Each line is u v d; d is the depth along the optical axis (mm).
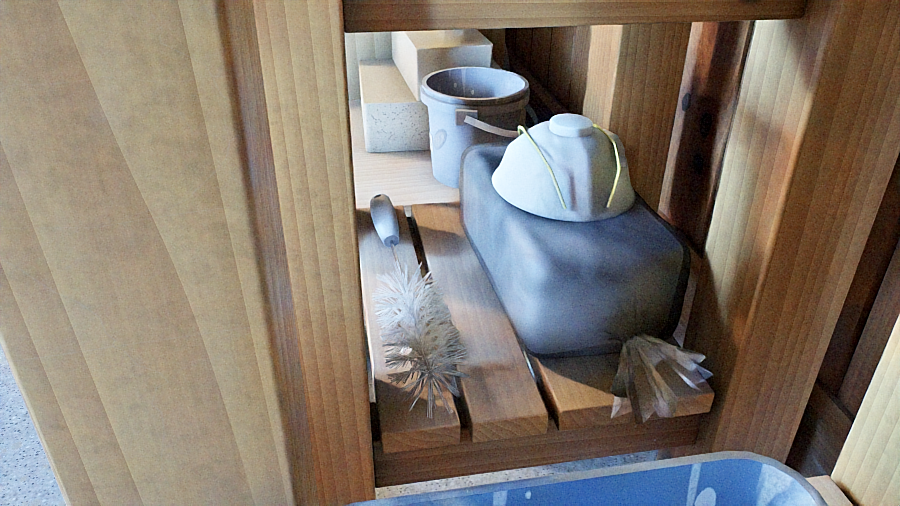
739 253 467
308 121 339
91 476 208
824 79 379
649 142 689
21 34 144
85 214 167
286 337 230
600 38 671
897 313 488
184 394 199
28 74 149
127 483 212
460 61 992
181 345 190
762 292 451
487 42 1001
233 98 159
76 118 155
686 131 757
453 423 471
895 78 387
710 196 720
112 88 153
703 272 516
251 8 205
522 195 541
